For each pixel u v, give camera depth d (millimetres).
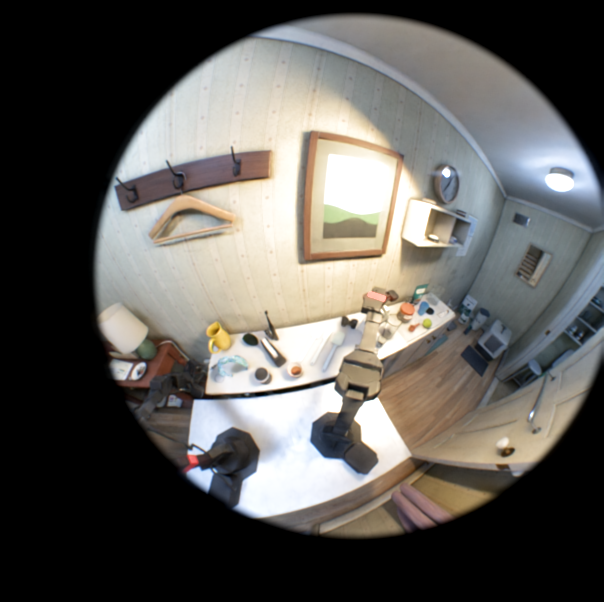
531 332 920
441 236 803
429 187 665
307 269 644
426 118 412
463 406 856
